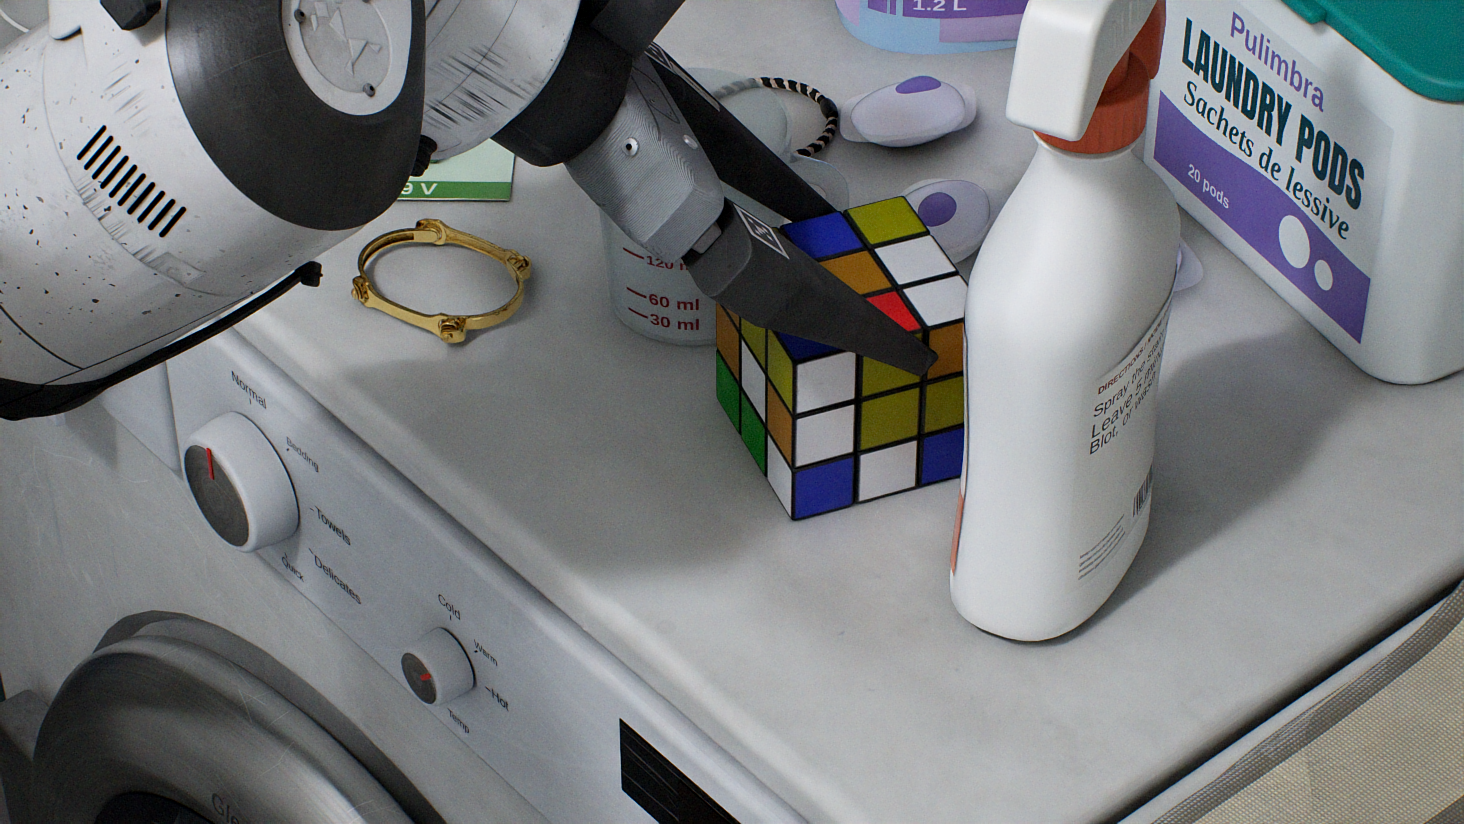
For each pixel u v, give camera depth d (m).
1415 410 1.189
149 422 1.350
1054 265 1.008
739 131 1.132
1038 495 1.054
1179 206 1.281
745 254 1.017
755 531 1.141
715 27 1.374
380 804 1.316
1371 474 1.163
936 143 1.312
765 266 1.019
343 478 1.221
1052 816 1.041
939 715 1.074
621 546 1.135
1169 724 1.071
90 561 1.500
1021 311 1.010
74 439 1.447
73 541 1.506
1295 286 1.221
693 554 1.132
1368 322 1.186
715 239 1.029
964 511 1.080
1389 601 1.115
